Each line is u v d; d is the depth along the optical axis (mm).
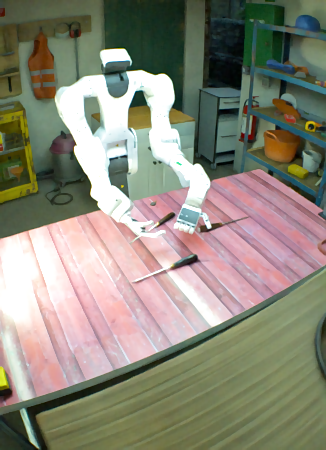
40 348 945
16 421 1402
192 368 165
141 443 129
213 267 1260
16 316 1043
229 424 136
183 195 1696
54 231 1443
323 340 174
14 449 1262
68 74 3251
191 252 1333
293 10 2193
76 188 3382
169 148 1506
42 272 1227
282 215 1556
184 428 136
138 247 1358
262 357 168
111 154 1635
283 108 2531
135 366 941
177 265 1251
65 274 1222
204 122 3620
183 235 1424
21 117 2793
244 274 1227
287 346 173
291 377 156
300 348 171
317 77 2143
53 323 1030
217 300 1123
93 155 1470
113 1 2881
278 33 2388
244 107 3029
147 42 3386
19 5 2521
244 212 1573
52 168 3771
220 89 3525
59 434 130
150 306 1103
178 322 1047
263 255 1315
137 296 1140
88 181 3503
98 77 1355
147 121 2731
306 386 150
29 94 3149
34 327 1011
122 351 953
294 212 1580
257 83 2945
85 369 895
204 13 3512
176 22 3421
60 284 1179
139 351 954
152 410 144
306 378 154
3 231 2770
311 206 1630
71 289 1160
